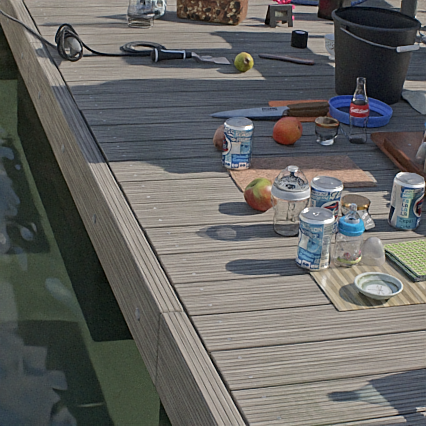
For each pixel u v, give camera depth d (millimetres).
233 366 1904
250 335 2001
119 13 4001
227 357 1929
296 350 1966
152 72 3373
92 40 3655
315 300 2138
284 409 1793
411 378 1901
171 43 3680
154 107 3091
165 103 3120
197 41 3724
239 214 2474
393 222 2459
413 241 2382
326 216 2221
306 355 1952
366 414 1793
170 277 2184
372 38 3131
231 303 2105
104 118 2977
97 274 3455
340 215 2510
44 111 3318
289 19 3975
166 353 2021
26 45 3658
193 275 2197
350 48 3178
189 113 3058
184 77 3351
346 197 2453
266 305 2107
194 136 2899
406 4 4053
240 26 3942
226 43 3726
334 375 1898
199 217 2444
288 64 3552
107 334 3552
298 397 1828
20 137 5055
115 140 2835
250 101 3187
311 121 3064
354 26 3131
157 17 3937
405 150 2820
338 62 3246
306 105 3075
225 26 3927
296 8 4256
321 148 2884
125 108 3068
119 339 3575
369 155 2866
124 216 2422
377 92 3216
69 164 2925
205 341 1972
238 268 2238
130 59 3486
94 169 2649
